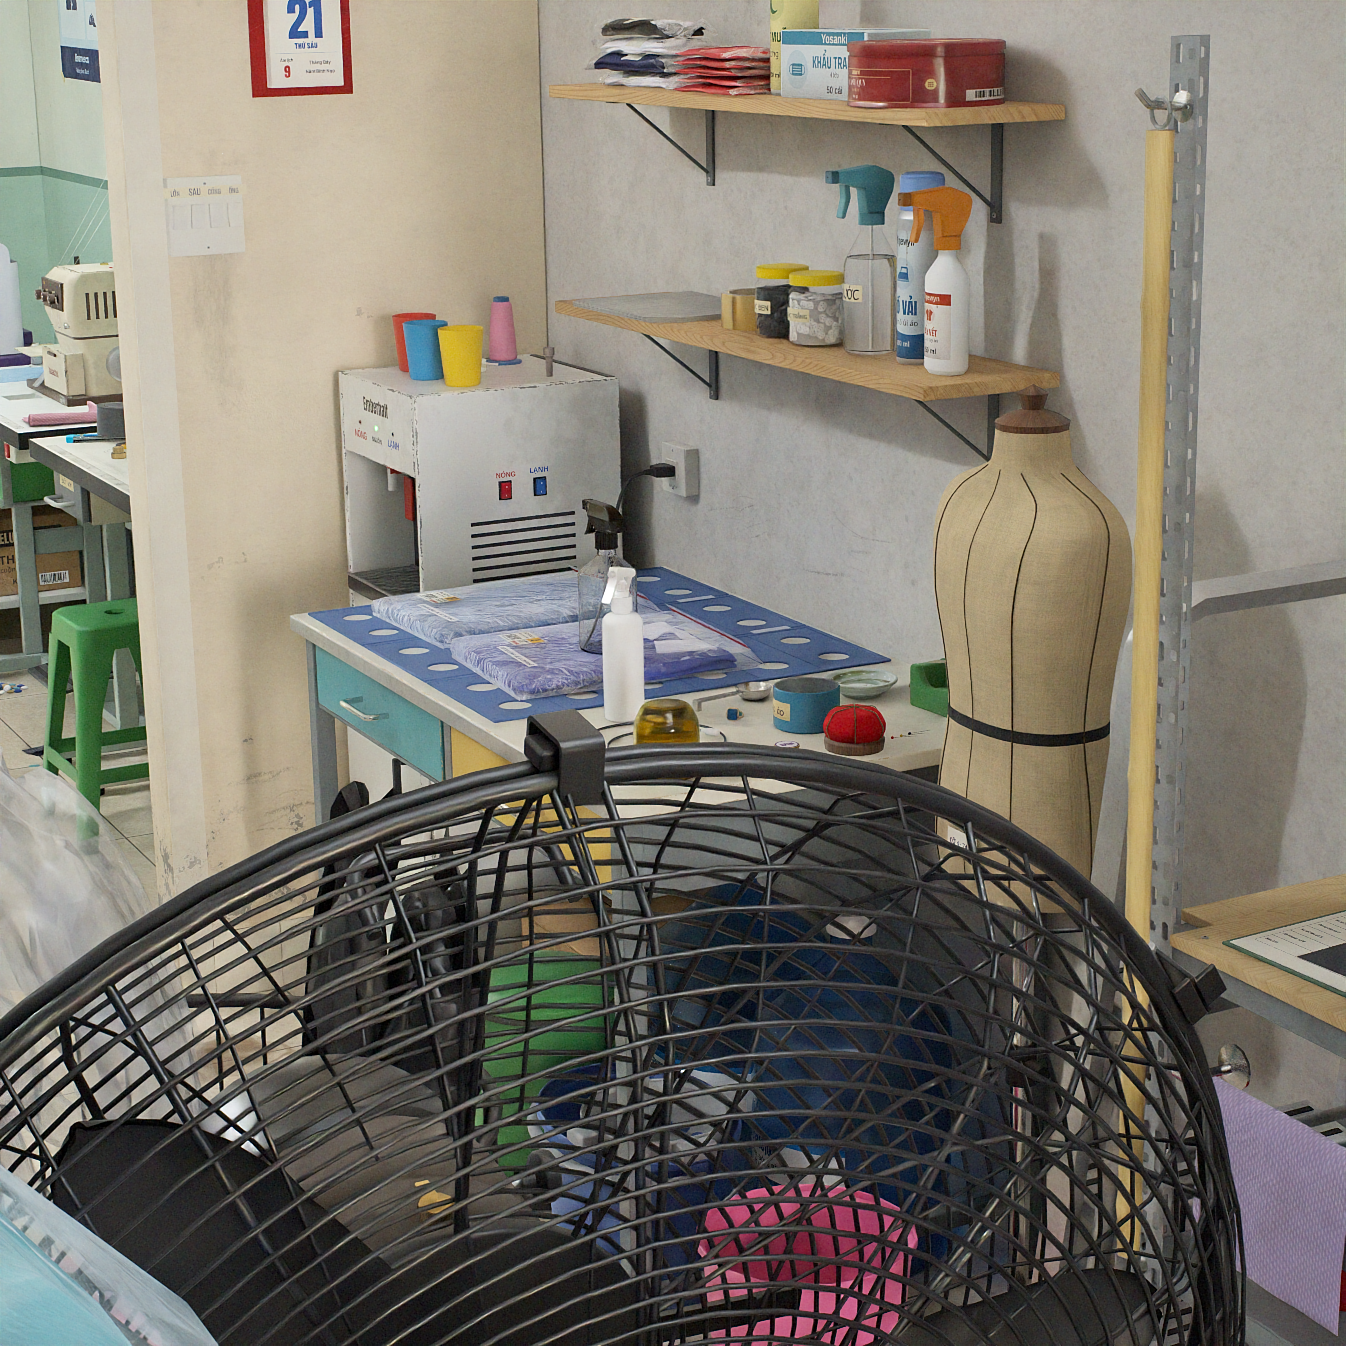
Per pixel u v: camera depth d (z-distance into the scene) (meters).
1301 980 2.374
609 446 4.220
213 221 4.187
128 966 0.824
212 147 4.195
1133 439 3.126
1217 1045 3.138
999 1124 0.934
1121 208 3.088
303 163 4.270
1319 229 2.794
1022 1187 3.207
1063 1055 0.950
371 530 4.405
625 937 1.009
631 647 3.343
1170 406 2.396
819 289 3.718
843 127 3.605
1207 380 2.991
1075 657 2.934
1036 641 2.928
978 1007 3.598
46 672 6.324
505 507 4.159
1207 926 2.511
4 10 7.210
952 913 1.060
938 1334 0.951
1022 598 2.919
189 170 4.186
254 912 0.914
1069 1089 0.957
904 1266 1.155
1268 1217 2.319
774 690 3.321
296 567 4.415
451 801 0.859
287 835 4.514
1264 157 2.856
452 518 4.121
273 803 4.489
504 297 4.343
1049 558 2.894
